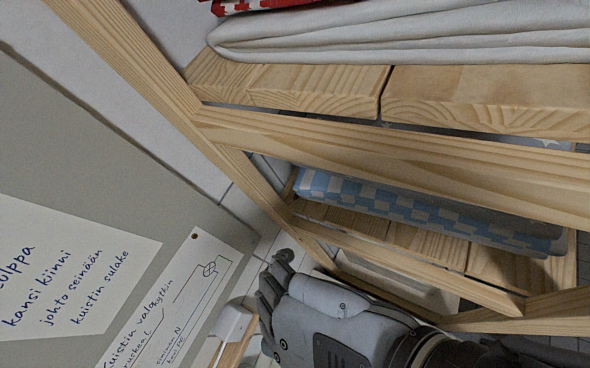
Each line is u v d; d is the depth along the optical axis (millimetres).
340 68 163
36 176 170
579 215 112
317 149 167
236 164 297
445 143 130
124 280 242
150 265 263
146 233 250
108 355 246
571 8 94
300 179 385
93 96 196
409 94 130
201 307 347
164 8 225
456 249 328
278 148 194
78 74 185
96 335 232
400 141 140
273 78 182
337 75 159
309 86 163
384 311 143
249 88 186
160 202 255
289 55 177
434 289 669
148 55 186
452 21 115
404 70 142
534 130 113
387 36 133
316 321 155
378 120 346
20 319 181
